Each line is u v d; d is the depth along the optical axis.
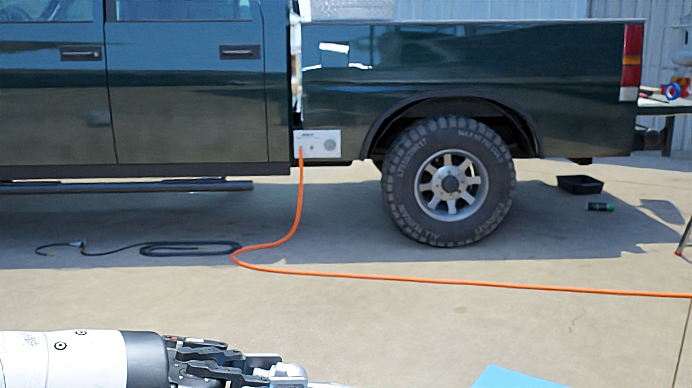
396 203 3.989
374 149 4.356
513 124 4.026
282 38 3.736
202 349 0.528
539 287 3.448
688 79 4.784
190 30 3.714
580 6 6.913
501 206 4.014
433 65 3.785
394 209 4.003
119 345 0.451
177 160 3.907
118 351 0.446
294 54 4.165
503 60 3.797
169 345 0.547
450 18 7.738
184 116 3.814
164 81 3.755
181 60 3.738
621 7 6.789
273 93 3.795
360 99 3.821
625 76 3.829
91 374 0.427
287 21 3.745
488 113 4.050
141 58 3.730
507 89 3.832
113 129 3.827
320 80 3.784
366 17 3.760
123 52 3.721
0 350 0.407
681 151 6.780
